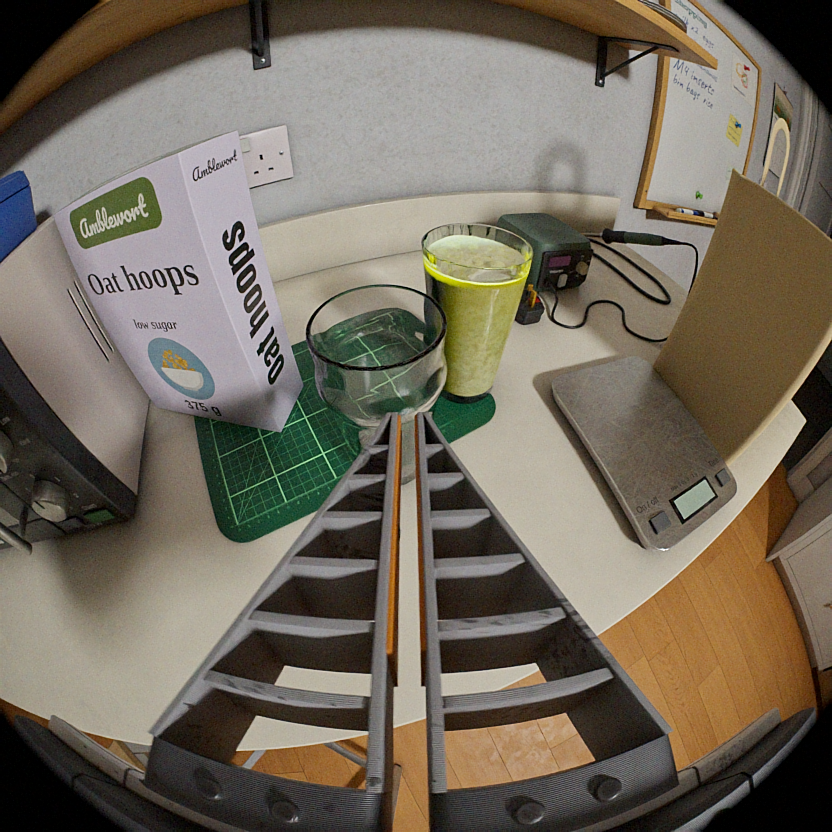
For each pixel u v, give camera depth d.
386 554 0.074
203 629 0.219
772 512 1.082
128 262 0.202
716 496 0.261
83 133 0.223
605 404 0.341
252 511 0.290
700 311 0.291
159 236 0.183
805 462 1.032
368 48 0.315
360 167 0.466
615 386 0.357
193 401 0.336
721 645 0.771
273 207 0.466
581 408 0.338
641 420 0.326
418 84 0.381
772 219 0.162
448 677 0.206
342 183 0.477
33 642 0.155
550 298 0.498
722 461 0.286
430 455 0.114
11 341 0.129
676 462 0.291
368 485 0.100
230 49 0.247
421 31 0.307
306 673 0.206
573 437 0.339
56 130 0.185
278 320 0.306
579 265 0.469
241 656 0.054
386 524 0.082
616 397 0.347
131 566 0.246
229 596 0.241
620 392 0.351
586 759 0.623
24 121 0.125
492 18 0.297
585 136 0.507
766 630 0.730
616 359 0.413
